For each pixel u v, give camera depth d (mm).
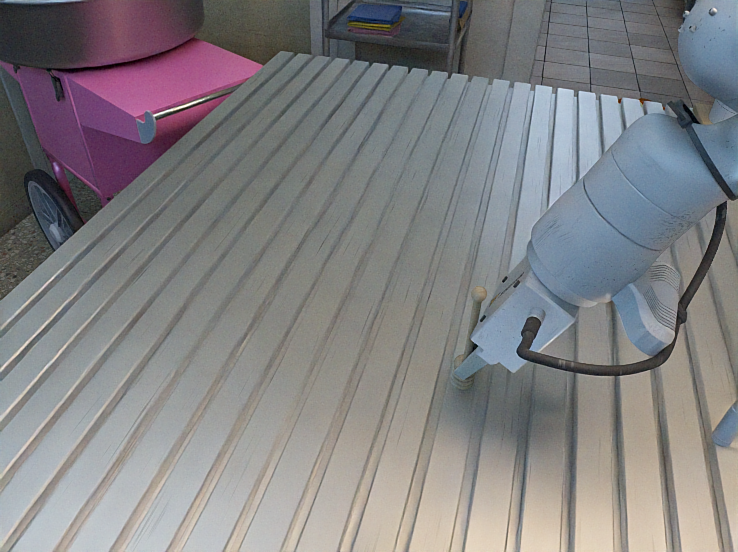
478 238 703
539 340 406
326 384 513
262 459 455
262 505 426
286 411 490
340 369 527
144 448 459
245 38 2634
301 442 468
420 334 563
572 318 386
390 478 446
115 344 550
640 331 365
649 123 332
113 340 547
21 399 493
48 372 521
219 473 458
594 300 384
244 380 514
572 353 565
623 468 457
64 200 1515
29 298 585
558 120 930
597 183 354
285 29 2558
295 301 593
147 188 747
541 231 390
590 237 358
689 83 3141
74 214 1519
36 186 1617
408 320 577
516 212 735
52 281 610
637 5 4290
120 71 1204
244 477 443
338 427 494
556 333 397
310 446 465
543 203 766
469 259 672
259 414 487
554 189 770
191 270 625
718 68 280
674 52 3522
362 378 520
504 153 841
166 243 675
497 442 473
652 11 4183
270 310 582
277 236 675
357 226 694
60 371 515
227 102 947
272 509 424
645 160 326
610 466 458
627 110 969
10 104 1866
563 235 371
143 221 691
